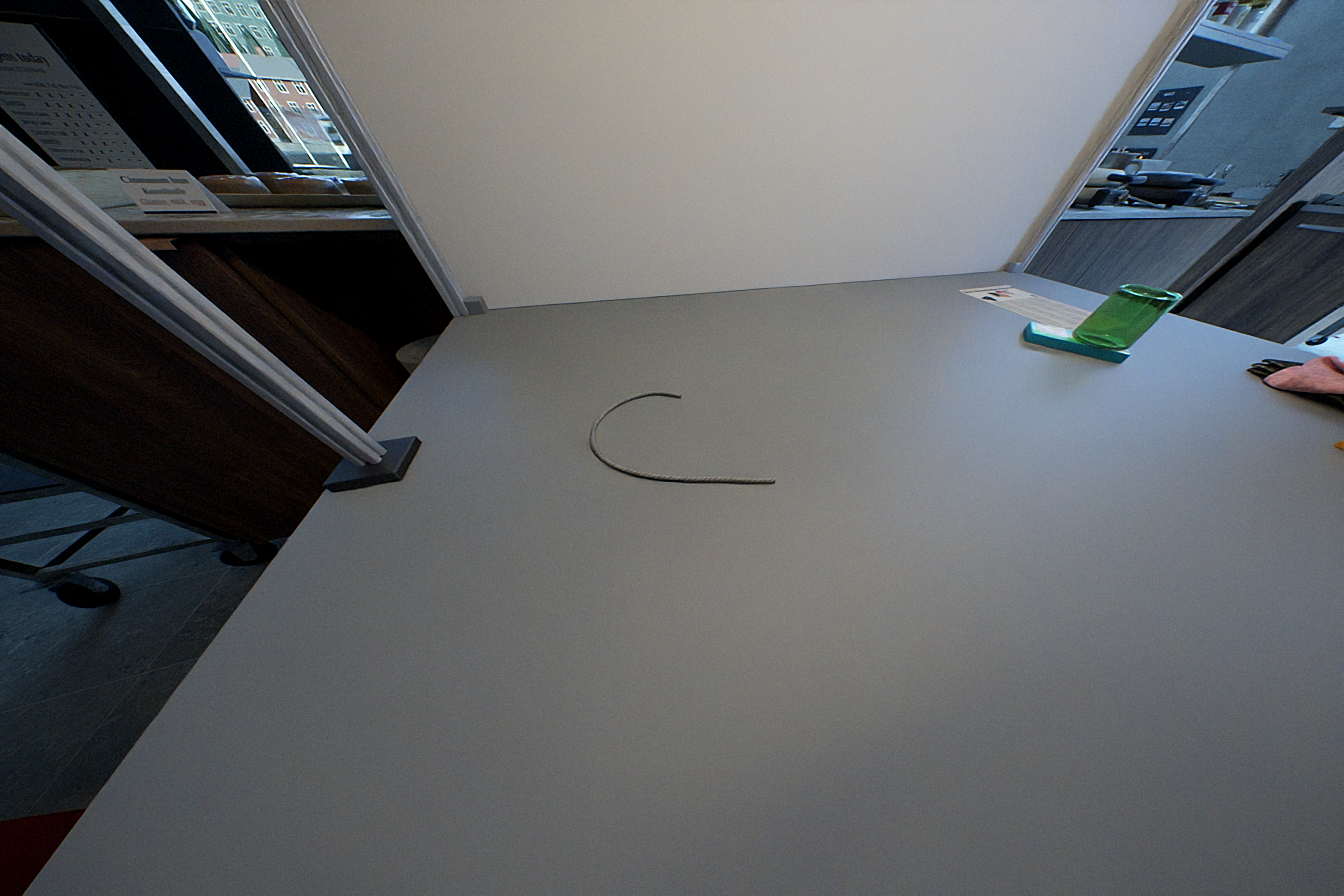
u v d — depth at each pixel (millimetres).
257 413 664
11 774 631
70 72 517
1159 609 233
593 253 603
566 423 367
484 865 140
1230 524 292
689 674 194
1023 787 163
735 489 303
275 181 549
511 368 454
